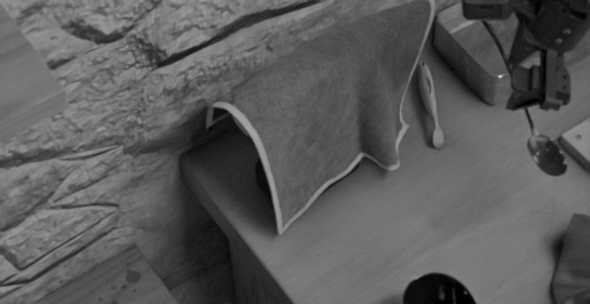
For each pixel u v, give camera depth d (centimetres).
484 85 140.6
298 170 127.4
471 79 142.9
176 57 127.5
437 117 139.2
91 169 131.5
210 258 159.7
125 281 142.7
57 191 130.4
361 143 133.4
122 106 127.5
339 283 127.5
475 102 143.0
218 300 168.7
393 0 145.2
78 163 129.4
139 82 126.6
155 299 140.9
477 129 140.4
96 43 118.6
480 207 133.2
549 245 129.7
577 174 135.7
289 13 134.4
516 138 139.3
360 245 130.5
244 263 150.3
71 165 128.9
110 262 144.5
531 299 125.4
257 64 137.1
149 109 130.6
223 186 136.3
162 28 123.1
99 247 142.3
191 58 129.2
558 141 138.8
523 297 125.6
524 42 109.1
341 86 122.5
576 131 137.4
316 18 138.1
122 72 123.8
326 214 133.3
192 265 158.1
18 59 92.4
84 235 138.9
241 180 136.7
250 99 118.0
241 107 117.6
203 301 166.3
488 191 134.6
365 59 123.2
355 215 133.1
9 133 89.8
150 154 136.2
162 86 129.3
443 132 140.2
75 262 141.4
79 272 143.3
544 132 139.7
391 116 131.7
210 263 160.5
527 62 139.5
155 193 141.9
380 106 127.2
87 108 124.3
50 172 127.5
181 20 124.0
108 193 136.3
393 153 132.5
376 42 124.3
